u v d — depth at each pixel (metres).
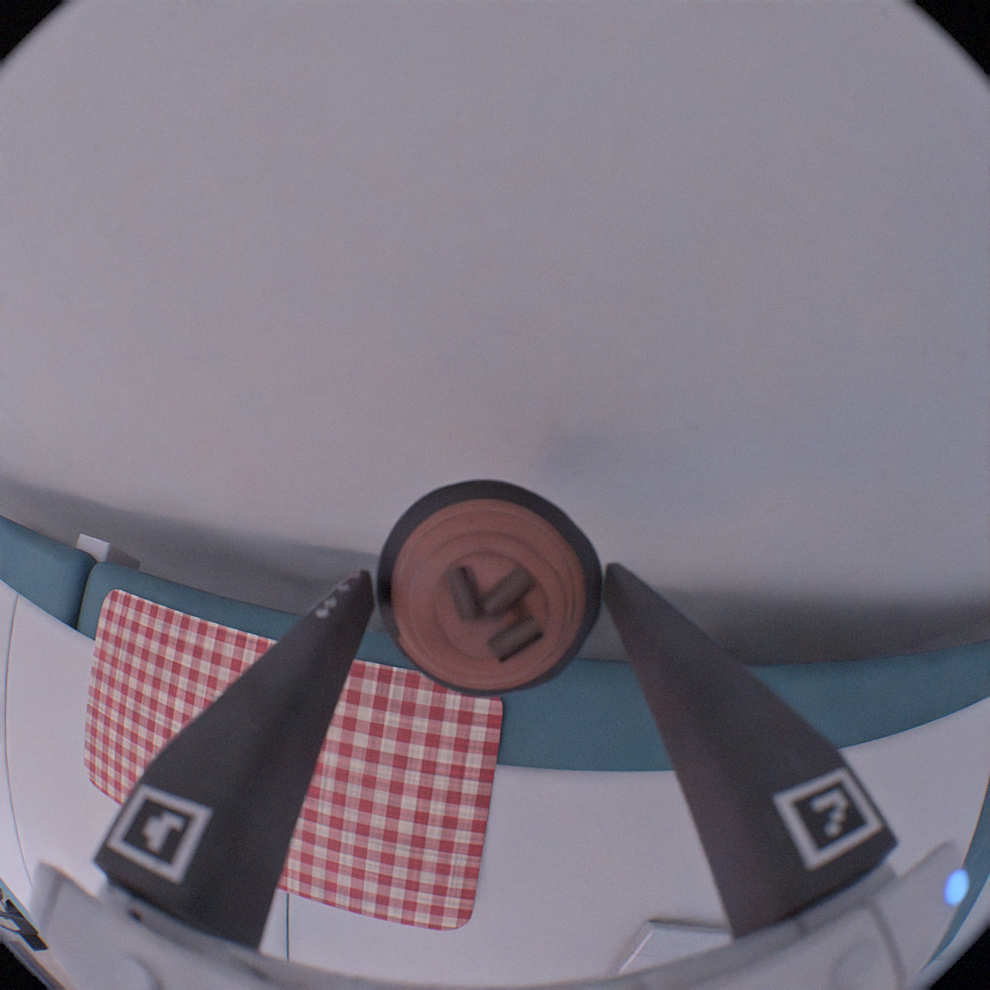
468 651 0.107
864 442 0.131
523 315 0.115
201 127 0.060
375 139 0.070
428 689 0.252
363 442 0.188
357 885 0.196
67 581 0.272
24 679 0.225
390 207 0.087
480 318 0.118
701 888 0.191
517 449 0.178
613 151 0.068
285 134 0.067
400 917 0.187
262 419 0.179
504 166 0.075
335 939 0.176
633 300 0.104
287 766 0.061
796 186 0.061
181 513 0.333
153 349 0.137
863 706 0.235
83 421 0.196
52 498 0.407
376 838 0.212
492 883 0.202
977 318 0.061
